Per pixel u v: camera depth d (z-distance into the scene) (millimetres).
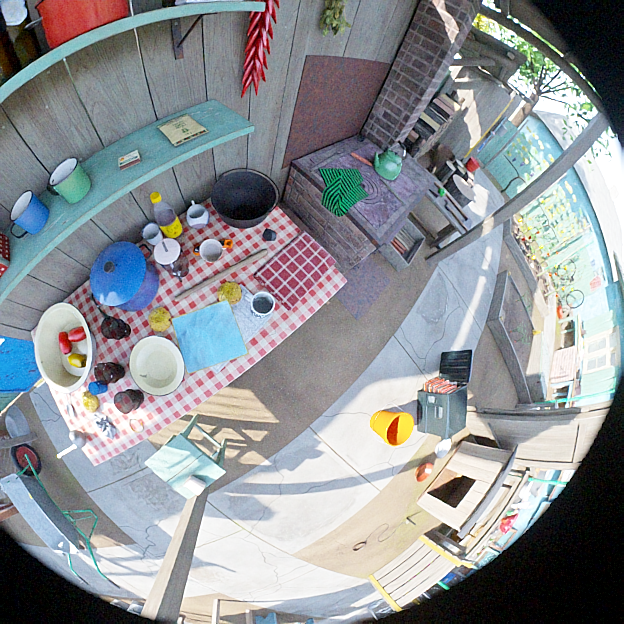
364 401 1305
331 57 623
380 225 1035
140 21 142
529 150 1899
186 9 162
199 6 167
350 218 1055
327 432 1202
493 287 1843
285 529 805
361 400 1307
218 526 783
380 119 1176
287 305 791
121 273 604
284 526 821
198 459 750
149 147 438
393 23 516
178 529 449
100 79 282
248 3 195
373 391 1337
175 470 702
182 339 706
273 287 811
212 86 508
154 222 834
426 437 1156
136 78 344
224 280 812
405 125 1060
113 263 589
